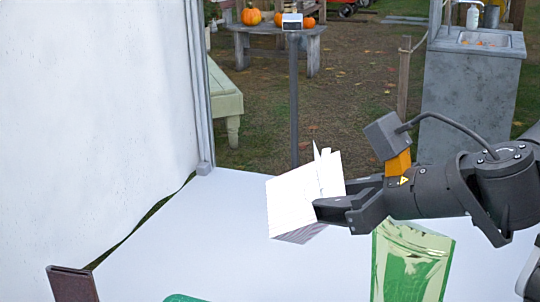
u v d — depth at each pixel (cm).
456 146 277.7
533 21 733.8
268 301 90.4
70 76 88.3
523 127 379.0
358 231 53.1
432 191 51.8
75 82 89.7
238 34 515.4
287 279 95.6
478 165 48.5
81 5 87.9
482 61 253.9
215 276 97.1
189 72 126.2
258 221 113.7
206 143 132.5
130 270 99.2
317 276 96.1
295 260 100.7
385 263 71.2
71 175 93.1
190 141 132.5
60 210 92.7
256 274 97.2
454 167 50.2
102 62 95.7
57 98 86.8
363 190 57.0
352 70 523.0
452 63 260.2
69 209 94.5
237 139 360.9
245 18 505.7
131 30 103.5
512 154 47.3
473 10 287.0
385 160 54.7
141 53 107.5
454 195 50.3
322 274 96.6
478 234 105.9
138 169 112.9
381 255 72.5
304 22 489.0
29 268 84.2
